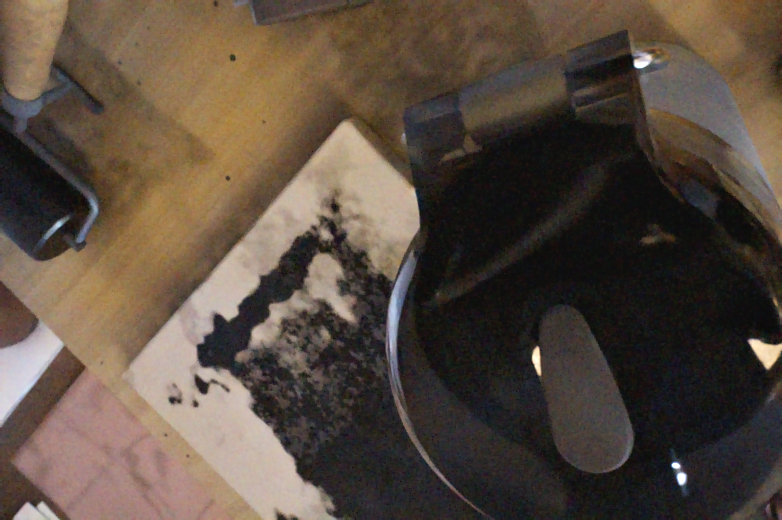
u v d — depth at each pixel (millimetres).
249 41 420
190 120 445
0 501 950
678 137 159
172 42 434
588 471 147
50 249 463
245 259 439
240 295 448
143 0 431
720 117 206
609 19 363
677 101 197
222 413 478
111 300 502
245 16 416
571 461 148
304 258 427
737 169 159
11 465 928
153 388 488
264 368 458
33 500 935
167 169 460
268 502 488
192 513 867
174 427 492
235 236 460
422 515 455
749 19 347
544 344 146
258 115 431
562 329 145
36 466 915
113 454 873
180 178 459
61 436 889
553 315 145
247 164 443
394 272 413
